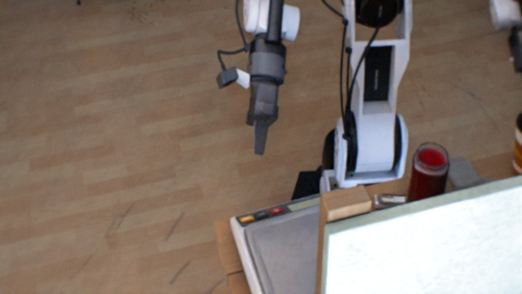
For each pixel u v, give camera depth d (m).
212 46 3.446
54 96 3.188
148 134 3.006
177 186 2.793
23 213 2.700
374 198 1.467
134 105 3.140
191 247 2.579
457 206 0.649
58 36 3.515
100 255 2.556
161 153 2.925
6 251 2.572
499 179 1.502
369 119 1.883
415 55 3.384
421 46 3.434
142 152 2.930
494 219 0.674
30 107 3.136
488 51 3.402
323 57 3.378
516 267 0.726
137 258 2.546
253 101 1.571
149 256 2.551
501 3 1.620
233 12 3.653
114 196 2.758
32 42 3.480
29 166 2.877
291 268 1.216
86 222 2.666
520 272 0.732
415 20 3.590
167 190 2.778
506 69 3.303
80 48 3.443
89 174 2.843
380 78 1.893
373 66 1.875
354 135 1.908
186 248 2.576
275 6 1.547
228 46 3.445
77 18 3.625
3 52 3.424
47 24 3.589
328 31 3.528
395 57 1.822
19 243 2.598
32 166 2.877
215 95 3.185
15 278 2.488
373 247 0.646
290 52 3.408
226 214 2.689
